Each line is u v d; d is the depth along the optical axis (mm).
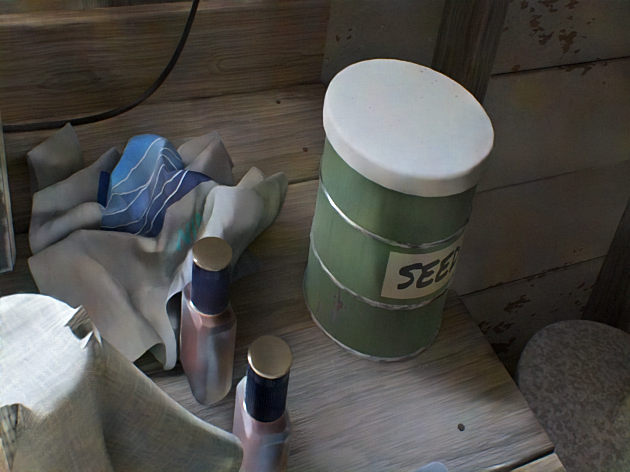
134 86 780
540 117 1260
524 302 1541
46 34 712
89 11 731
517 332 1590
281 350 461
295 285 657
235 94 840
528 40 1156
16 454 300
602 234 1539
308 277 633
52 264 584
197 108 810
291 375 590
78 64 742
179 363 585
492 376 623
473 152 543
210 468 441
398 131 544
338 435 560
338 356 611
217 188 596
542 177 1348
